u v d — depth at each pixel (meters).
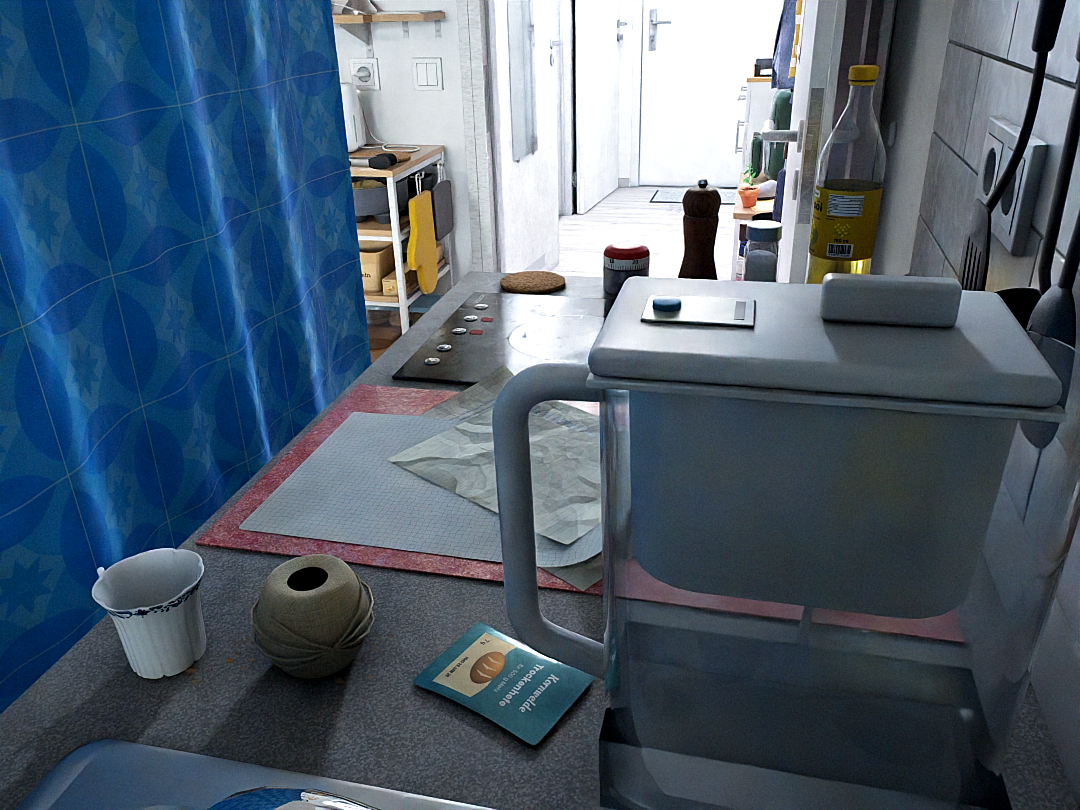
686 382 0.328
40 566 0.644
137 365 0.755
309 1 1.010
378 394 0.899
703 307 0.365
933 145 1.052
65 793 0.458
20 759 0.483
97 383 0.709
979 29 0.871
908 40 1.374
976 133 0.845
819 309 0.354
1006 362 0.309
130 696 0.523
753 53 5.644
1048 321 0.461
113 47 0.700
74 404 0.670
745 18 5.572
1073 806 0.438
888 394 0.310
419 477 0.741
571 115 5.205
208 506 0.854
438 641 0.558
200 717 0.506
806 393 0.318
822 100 1.363
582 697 0.511
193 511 0.839
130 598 0.547
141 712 0.511
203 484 0.844
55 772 0.469
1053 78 0.640
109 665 0.548
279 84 0.962
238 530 0.677
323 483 0.737
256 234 0.929
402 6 2.298
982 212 0.603
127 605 0.545
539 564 0.624
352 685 0.525
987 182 0.766
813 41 1.338
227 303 0.857
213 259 0.832
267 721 0.501
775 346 0.328
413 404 0.875
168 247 0.786
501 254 2.565
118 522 0.735
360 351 1.219
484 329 1.053
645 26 5.727
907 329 0.340
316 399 1.069
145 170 0.747
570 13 4.970
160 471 0.800
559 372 0.387
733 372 0.319
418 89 2.370
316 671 0.521
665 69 5.808
